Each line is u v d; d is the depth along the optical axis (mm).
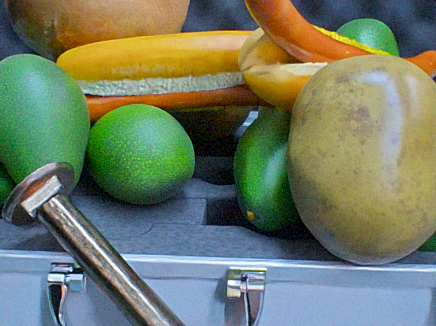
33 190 290
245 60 316
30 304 314
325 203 272
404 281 293
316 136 274
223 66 360
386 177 261
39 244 314
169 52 357
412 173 263
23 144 319
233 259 299
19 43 524
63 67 368
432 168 271
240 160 338
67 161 326
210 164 416
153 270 300
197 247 311
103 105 372
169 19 420
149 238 321
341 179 266
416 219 265
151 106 349
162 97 370
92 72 362
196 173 402
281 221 319
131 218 343
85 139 341
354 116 267
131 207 356
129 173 327
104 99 371
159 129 331
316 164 272
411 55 497
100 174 342
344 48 330
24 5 369
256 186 316
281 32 297
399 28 496
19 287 311
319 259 301
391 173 261
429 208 268
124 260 287
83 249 284
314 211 278
